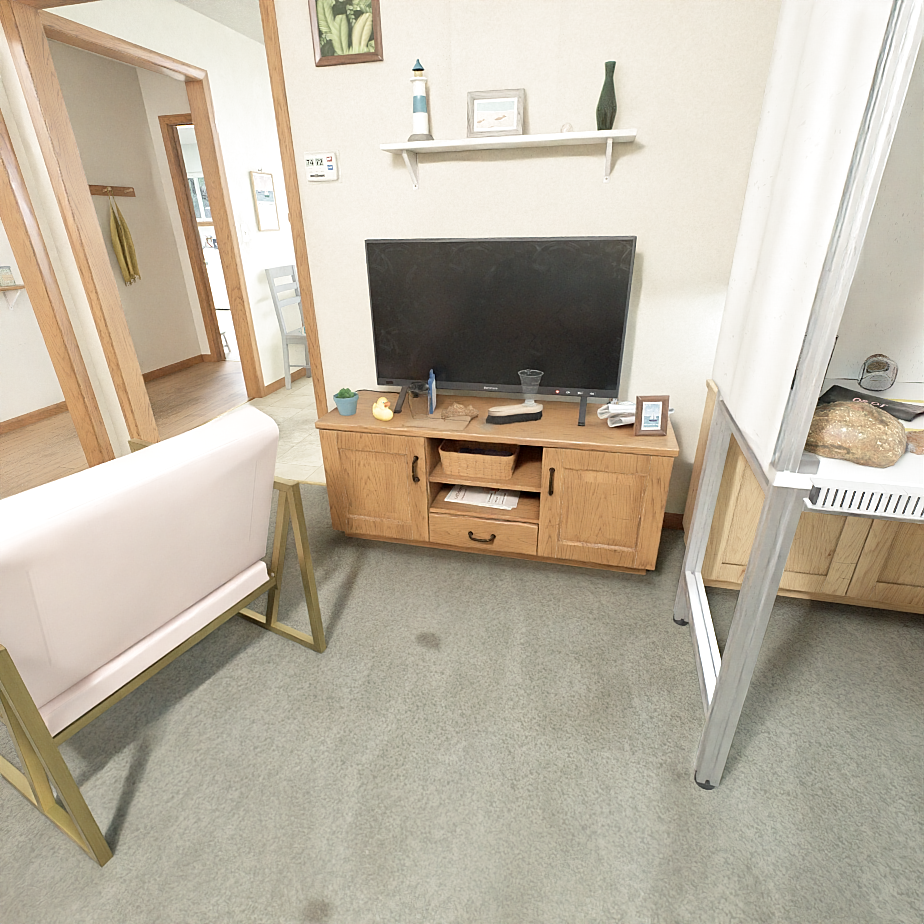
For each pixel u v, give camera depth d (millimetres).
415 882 1095
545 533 1971
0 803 1264
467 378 2068
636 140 1761
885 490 834
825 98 816
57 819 1198
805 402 843
